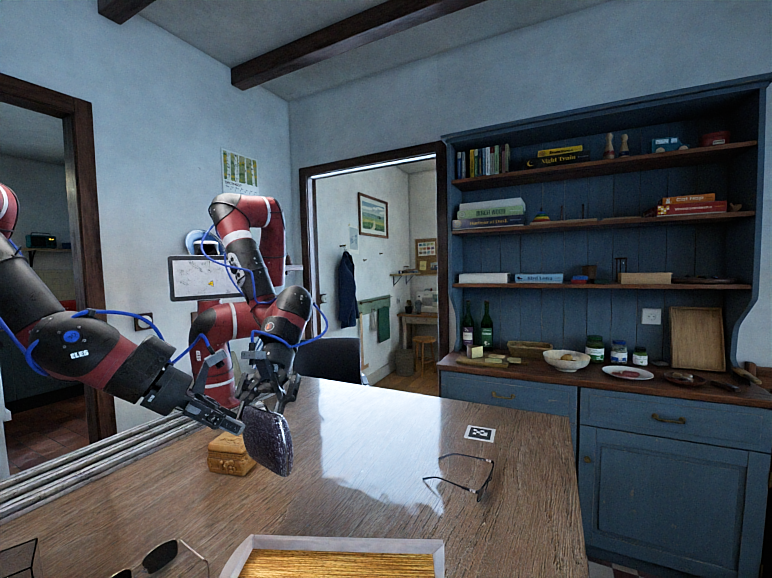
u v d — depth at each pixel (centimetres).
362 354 371.4
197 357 116.9
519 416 117.0
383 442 102.1
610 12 168.6
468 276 189.7
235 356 216.8
